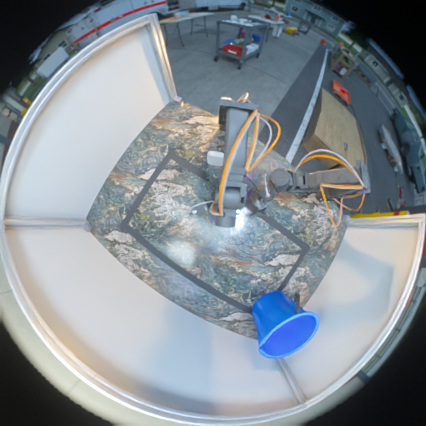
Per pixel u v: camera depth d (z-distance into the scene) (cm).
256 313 54.1
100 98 33.3
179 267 63.3
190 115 69.0
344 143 115.3
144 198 65.7
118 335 26.2
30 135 15.0
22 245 18.1
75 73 16.1
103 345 19.2
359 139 127.4
